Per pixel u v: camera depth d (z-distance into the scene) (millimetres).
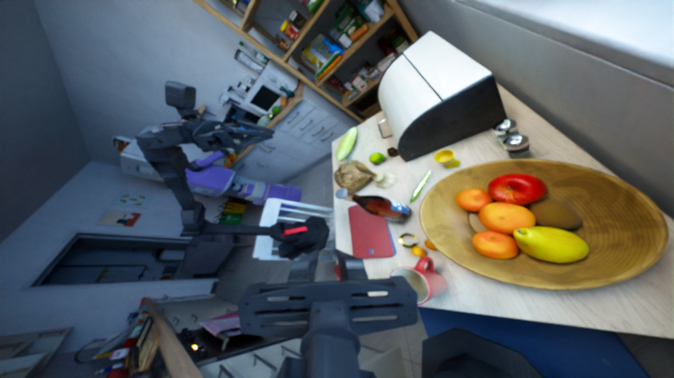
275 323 1365
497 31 371
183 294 2929
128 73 1655
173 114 2103
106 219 2762
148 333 1414
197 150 2445
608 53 202
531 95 419
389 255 498
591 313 260
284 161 2285
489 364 297
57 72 1621
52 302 2173
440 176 499
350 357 107
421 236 468
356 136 868
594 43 208
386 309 155
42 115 1719
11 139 1575
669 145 208
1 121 1424
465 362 293
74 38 1399
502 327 488
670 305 226
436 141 500
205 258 2589
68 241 2447
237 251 3248
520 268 298
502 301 324
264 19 1309
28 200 2165
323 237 716
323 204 2031
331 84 1745
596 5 217
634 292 245
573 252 247
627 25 190
